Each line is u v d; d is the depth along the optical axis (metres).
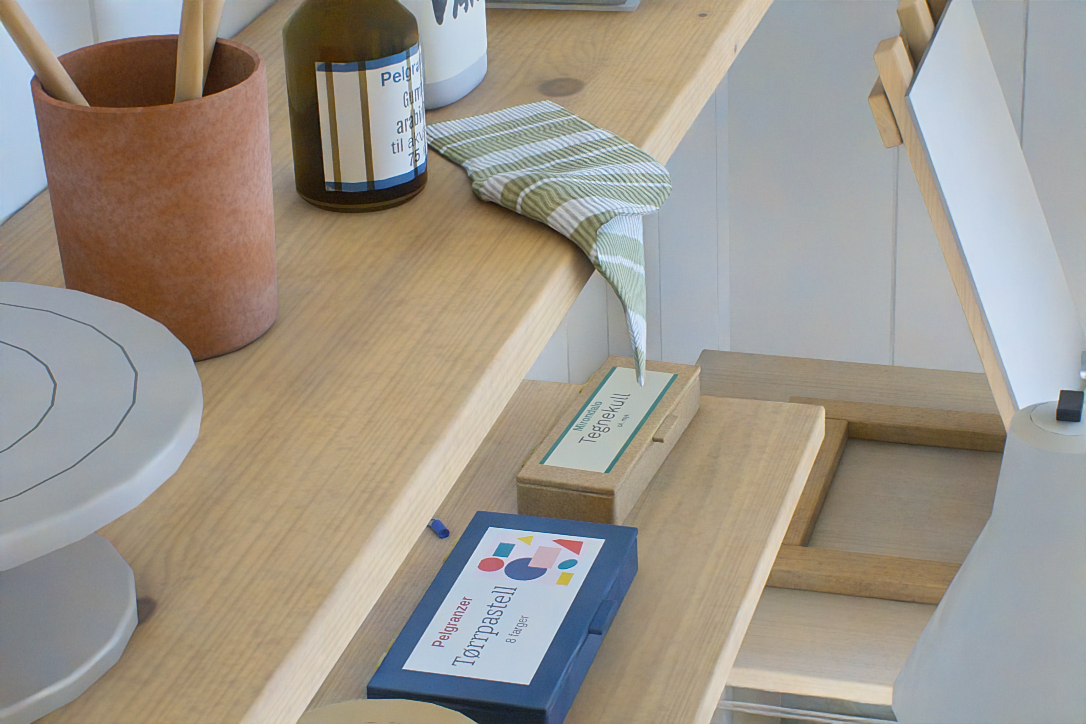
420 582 1.231
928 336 2.123
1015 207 1.658
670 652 1.164
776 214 2.114
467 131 0.938
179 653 0.618
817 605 1.615
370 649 1.177
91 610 0.622
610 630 1.184
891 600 1.617
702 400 1.400
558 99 0.976
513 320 0.789
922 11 1.566
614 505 1.260
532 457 1.289
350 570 0.653
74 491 0.562
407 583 1.231
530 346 0.798
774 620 1.601
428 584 1.229
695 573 1.228
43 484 0.566
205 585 0.648
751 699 2.335
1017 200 1.669
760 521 1.273
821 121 2.067
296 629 0.626
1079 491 1.003
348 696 1.141
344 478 0.698
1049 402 1.031
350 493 0.690
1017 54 1.995
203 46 0.780
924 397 1.879
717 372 1.933
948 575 1.612
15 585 0.625
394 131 0.866
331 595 0.641
